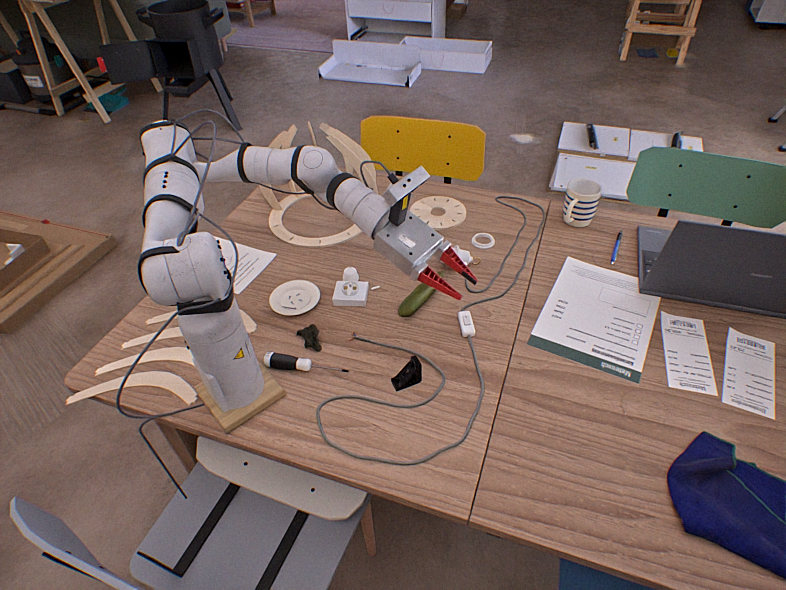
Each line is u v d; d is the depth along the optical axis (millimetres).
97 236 2494
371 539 1356
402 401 918
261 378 917
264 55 4516
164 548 1032
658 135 3148
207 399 913
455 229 1290
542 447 843
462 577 1390
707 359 964
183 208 821
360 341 1026
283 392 928
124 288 2304
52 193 2926
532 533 744
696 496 761
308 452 851
